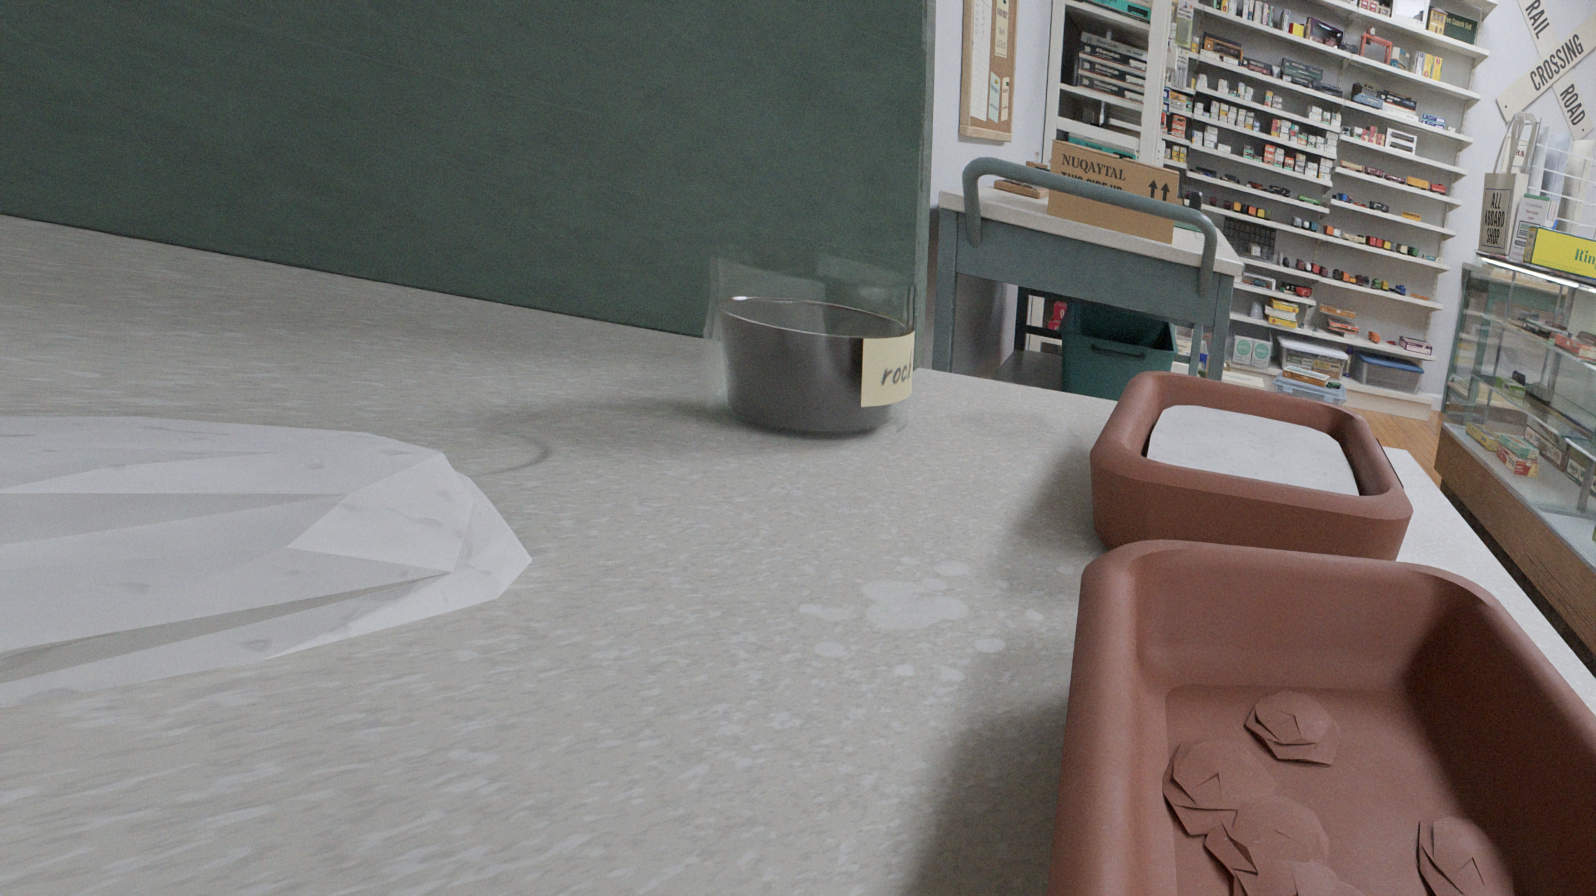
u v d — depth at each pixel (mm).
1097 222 1439
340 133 377
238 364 303
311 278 377
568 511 250
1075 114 3281
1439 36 4941
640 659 198
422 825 159
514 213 387
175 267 362
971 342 1856
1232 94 4753
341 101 375
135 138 374
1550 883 177
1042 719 203
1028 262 1419
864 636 219
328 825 160
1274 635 231
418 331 349
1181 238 1656
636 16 379
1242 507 283
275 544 188
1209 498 280
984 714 201
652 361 367
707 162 393
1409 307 5553
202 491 187
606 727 179
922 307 435
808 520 269
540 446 282
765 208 401
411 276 388
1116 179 1431
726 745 177
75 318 314
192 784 168
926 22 399
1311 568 234
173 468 190
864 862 157
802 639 213
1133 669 172
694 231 398
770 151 397
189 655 189
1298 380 4752
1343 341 5185
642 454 288
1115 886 117
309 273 382
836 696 196
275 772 170
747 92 390
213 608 186
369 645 196
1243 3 4703
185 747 175
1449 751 217
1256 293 5280
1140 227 1457
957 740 190
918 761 182
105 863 157
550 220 389
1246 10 4663
